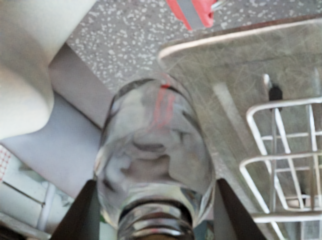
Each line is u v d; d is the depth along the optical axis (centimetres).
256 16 23.3
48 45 15.9
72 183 131.6
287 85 29.8
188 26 18.2
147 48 28.3
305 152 24.3
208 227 378.7
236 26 24.5
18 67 12.7
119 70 31.5
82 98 118.6
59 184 130.1
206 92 31.8
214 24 24.8
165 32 26.4
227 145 39.8
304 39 23.9
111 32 27.3
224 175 48.1
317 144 37.5
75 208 8.2
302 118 33.7
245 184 48.7
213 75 29.5
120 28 26.7
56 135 117.9
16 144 107.9
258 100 32.5
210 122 36.0
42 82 13.9
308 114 26.3
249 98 32.5
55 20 15.9
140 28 26.4
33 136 111.6
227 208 8.3
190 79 30.5
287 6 22.0
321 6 21.2
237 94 32.3
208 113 34.7
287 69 28.0
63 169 124.3
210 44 26.1
